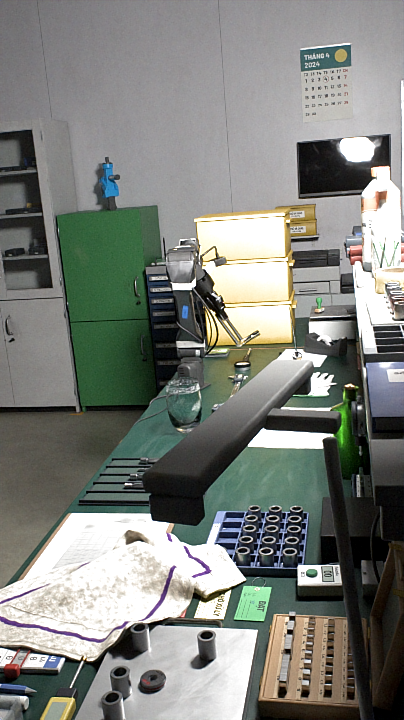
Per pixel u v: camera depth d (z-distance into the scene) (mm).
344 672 907
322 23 4270
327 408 1969
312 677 903
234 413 658
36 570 1248
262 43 4358
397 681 826
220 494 1495
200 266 2389
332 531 1205
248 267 2694
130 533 1244
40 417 4710
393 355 877
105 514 1439
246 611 1088
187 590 1122
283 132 4471
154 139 4626
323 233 4589
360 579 1149
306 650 936
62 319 4575
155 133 4615
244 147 4538
